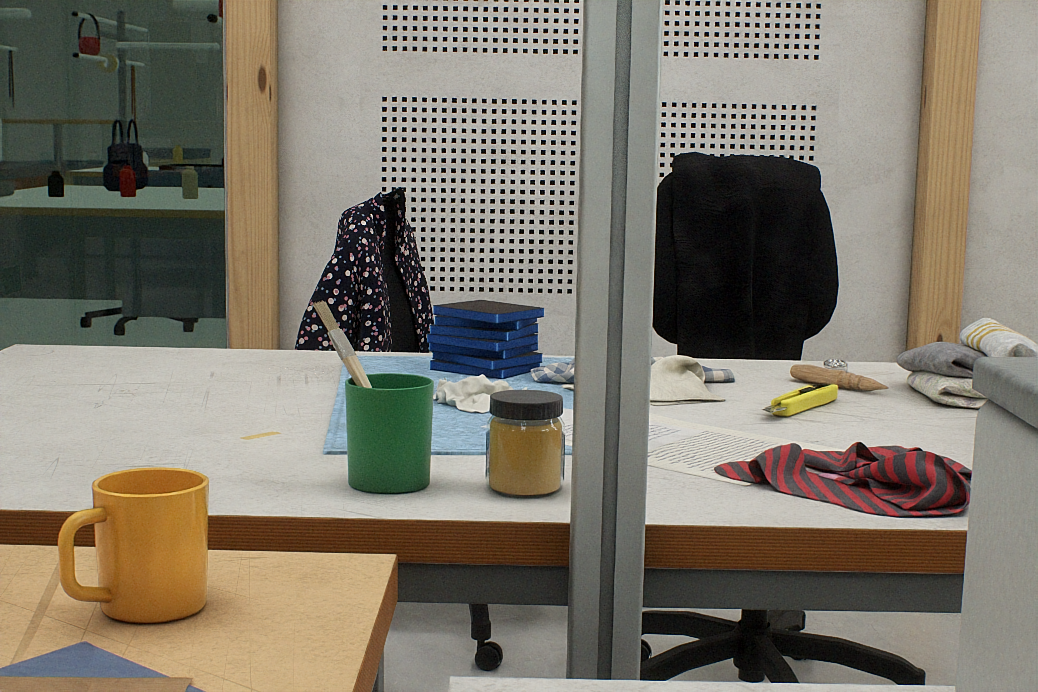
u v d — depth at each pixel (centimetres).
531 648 299.5
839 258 357.1
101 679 85.9
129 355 204.2
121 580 95.4
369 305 289.4
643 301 111.7
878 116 351.4
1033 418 44.4
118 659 89.4
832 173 353.7
